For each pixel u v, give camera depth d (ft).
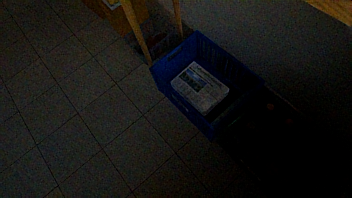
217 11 3.118
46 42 5.179
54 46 5.091
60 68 4.790
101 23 5.202
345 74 2.155
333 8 0.880
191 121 3.820
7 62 5.072
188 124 3.876
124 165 3.719
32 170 3.895
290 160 3.379
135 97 4.243
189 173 3.530
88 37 5.068
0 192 3.803
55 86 4.605
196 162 3.586
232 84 3.989
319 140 2.861
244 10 2.672
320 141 2.857
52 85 4.626
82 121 4.175
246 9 2.633
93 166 3.782
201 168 3.537
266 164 3.093
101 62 4.711
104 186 3.618
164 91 3.880
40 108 4.422
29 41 5.266
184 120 3.917
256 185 3.332
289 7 2.147
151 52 4.234
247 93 3.223
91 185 3.652
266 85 3.372
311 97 2.767
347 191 2.566
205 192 3.383
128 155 3.783
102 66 4.663
